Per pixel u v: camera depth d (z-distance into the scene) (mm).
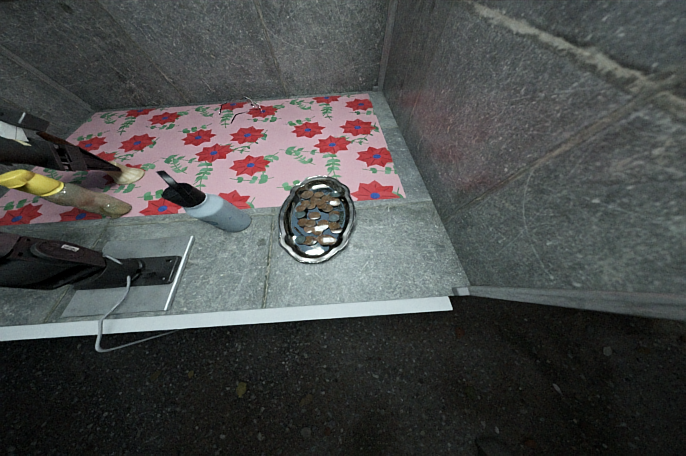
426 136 408
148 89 640
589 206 155
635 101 126
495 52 222
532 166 196
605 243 148
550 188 182
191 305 320
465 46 267
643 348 873
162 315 313
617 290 145
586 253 161
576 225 165
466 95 277
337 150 520
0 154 302
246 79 630
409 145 504
